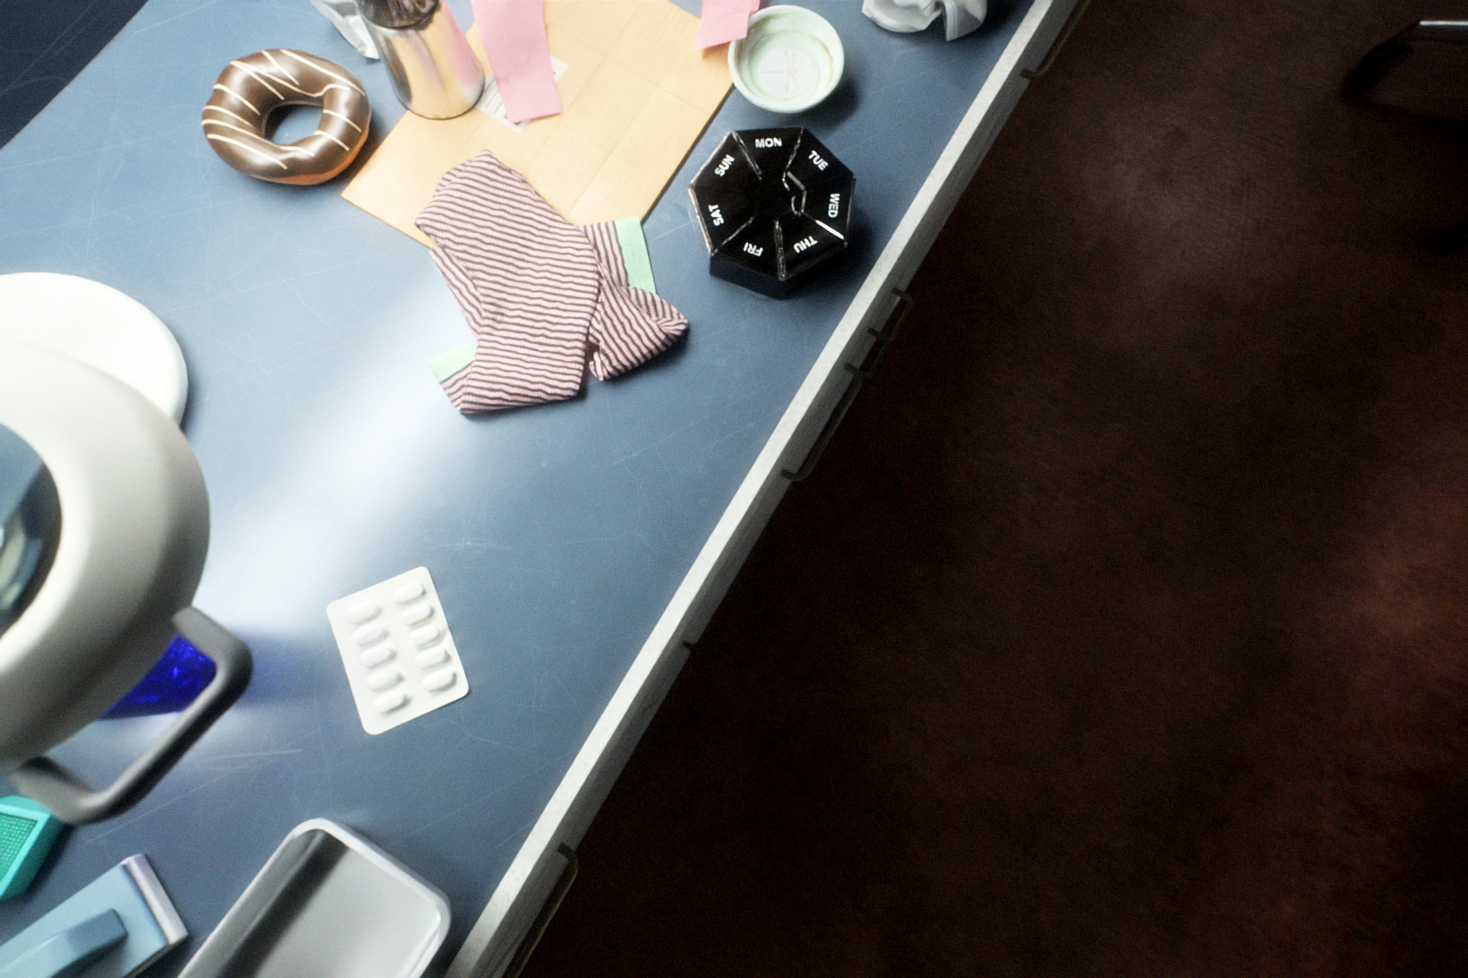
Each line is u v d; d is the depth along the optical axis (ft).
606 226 1.960
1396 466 4.891
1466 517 4.830
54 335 1.787
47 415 0.896
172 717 1.693
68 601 0.852
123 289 1.905
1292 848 4.383
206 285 1.915
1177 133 5.384
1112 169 5.315
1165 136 5.377
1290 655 4.615
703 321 1.937
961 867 4.296
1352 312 5.115
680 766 4.365
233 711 1.698
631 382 1.894
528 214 1.924
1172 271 5.156
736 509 1.829
